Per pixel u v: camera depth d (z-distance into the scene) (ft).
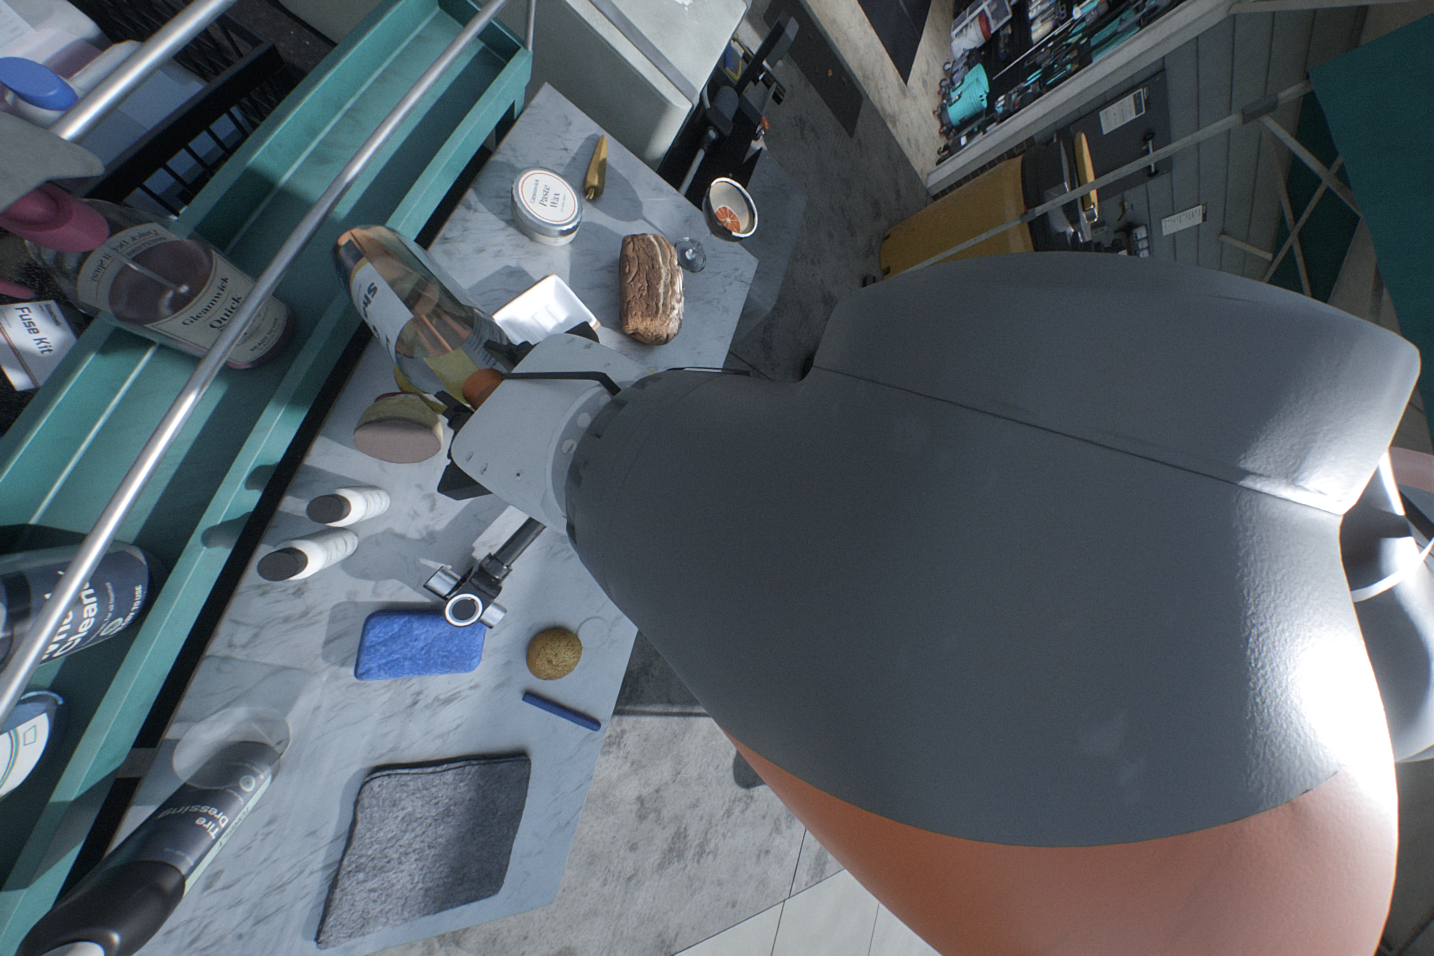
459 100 1.296
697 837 5.203
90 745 0.707
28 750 0.665
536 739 1.523
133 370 0.826
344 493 0.972
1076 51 9.457
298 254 0.768
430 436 1.192
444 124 1.269
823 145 7.583
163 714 1.507
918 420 0.170
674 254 1.721
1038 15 10.958
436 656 1.239
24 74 0.894
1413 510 0.249
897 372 0.182
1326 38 5.564
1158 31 6.399
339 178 0.802
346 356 1.987
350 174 0.816
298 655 1.085
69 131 0.558
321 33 1.875
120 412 0.816
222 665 0.977
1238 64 6.236
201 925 0.908
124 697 0.743
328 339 1.009
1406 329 2.369
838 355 0.227
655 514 0.283
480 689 1.406
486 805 1.347
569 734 1.609
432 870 1.226
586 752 1.650
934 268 0.197
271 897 1.001
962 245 6.529
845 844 0.187
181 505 0.880
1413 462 0.515
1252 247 8.404
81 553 0.568
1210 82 6.602
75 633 0.645
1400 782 4.689
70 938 0.539
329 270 1.080
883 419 0.184
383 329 0.739
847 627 0.165
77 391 0.727
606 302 1.783
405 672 1.179
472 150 1.314
